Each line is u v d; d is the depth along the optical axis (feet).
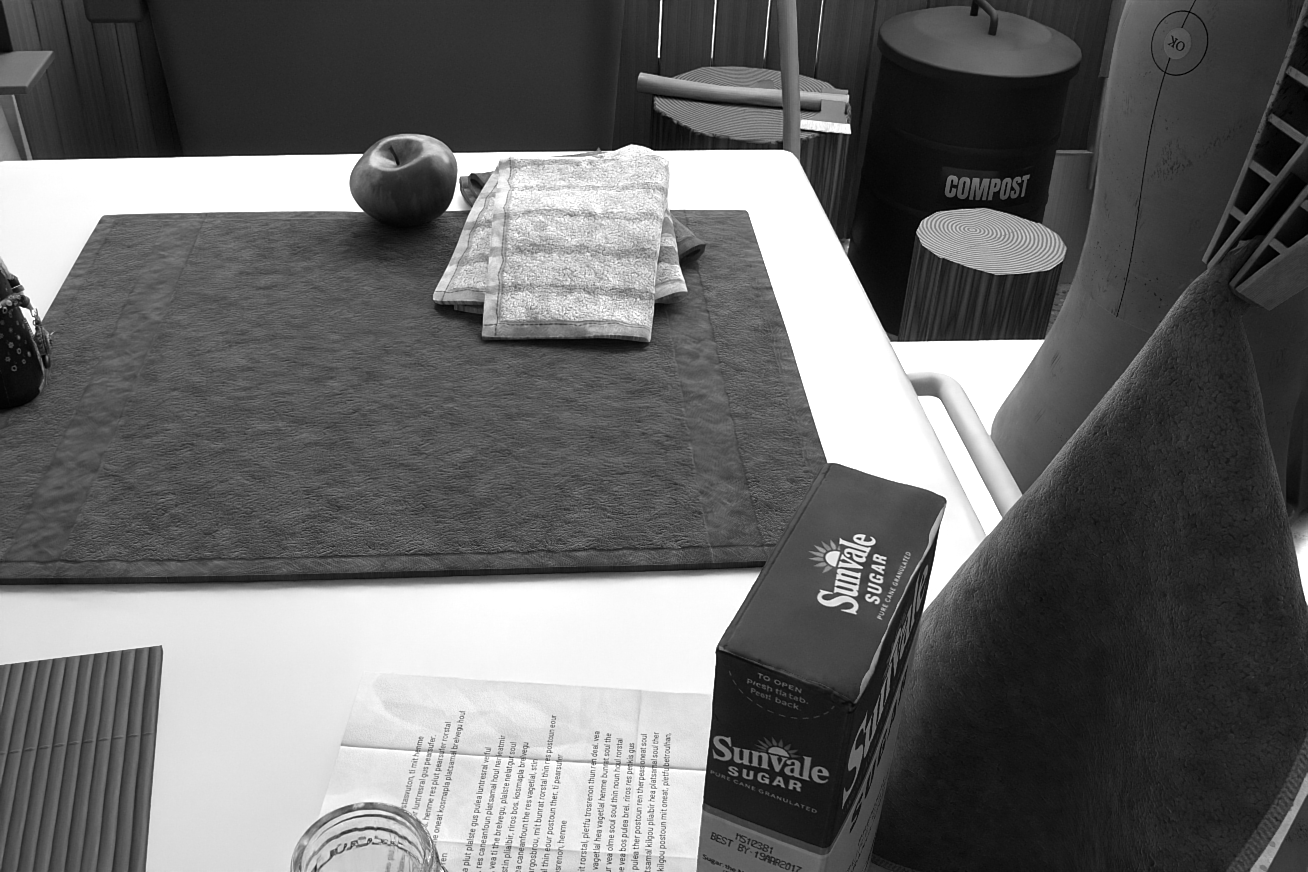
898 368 2.550
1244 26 2.439
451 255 2.806
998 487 2.374
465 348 2.502
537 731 1.748
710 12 7.837
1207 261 1.079
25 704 1.724
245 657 1.837
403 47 4.376
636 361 2.490
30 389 2.284
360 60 4.388
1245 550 1.077
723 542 2.068
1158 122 2.616
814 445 2.294
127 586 1.943
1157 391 1.127
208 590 1.945
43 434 2.218
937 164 7.366
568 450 2.248
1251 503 1.070
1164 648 1.156
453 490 2.144
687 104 7.316
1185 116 2.565
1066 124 8.553
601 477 2.190
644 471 2.208
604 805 1.653
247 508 2.082
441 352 2.486
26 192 3.011
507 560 2.008
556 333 2.519
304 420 2.286
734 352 2.532
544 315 2.532
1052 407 3.172
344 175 3.149
